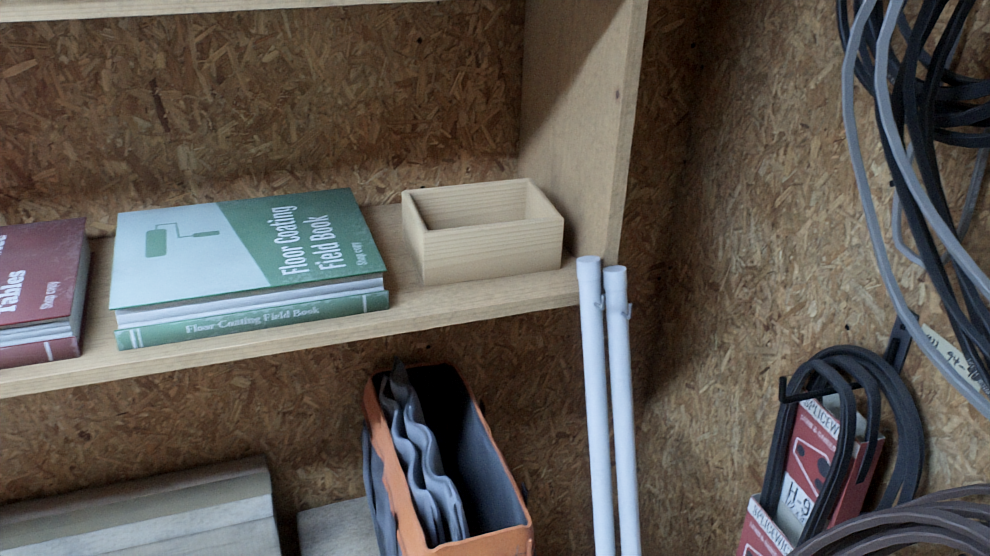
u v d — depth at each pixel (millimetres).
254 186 1093
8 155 980
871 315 950
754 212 1133
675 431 1437
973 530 693
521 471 1516
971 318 779
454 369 1280
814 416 963
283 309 894
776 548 1014
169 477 1251
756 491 1224
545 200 1025
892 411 904
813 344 1054
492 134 1165
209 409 1241
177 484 1239
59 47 941
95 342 870
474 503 1351
